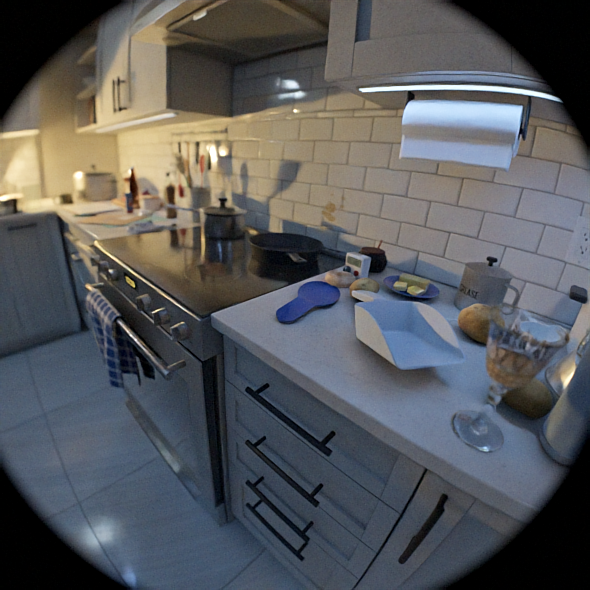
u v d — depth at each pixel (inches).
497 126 19.37
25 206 67.33
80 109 77.12
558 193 23.91
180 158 49.28
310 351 19.82
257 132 47.63
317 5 25.83
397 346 19.49
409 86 21.81
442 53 17.54
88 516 36.96
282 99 42.46
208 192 54.14
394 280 32.33
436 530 15.06
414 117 23.25
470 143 21.31
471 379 17.99
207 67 44.12
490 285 24.92
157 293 27.80
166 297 26.59
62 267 69.97
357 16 20.50
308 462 22.32
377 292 27.96
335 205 41.34
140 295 31.44
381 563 19.14
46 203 71.63
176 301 25.85
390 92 25.50
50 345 73.24
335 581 24.42
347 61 22.23
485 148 20.69
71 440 48.58
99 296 36.47
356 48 21.40
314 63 37.22
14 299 63.32
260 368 23.35
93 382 62.99
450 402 16.02
